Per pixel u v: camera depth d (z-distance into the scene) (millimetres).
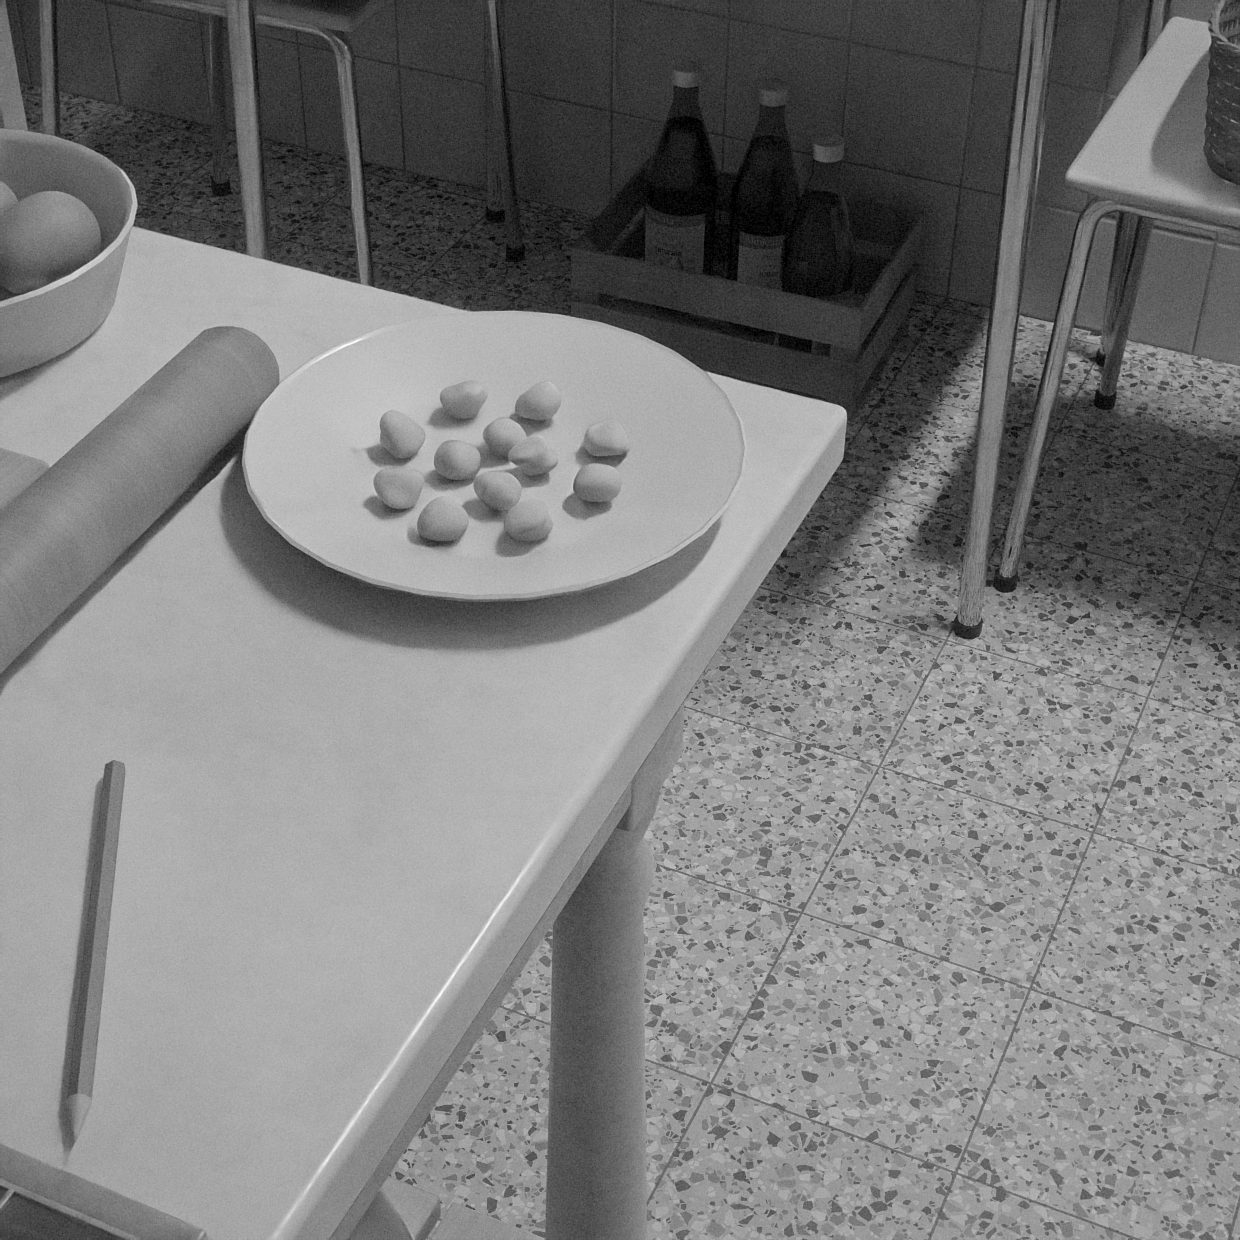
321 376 895
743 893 1844
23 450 880
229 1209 597
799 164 2596
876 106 2508
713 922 1817
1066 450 2368
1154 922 1824
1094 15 2336
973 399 2444
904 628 2124
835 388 2375
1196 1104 1675
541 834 712
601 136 2691
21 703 759
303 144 2897
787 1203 1600
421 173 2842
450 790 728
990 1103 1674
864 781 1954
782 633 2116
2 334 894
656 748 964
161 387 842
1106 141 1934
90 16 2923
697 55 2568
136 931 677
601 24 2598
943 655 2093
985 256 2562
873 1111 1666
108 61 2956
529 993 1754
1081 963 1787
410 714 757
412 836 711
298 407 879
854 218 2512
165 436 825
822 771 1963
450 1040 669
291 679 771
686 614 803
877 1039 1722
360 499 849
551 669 777
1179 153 1918
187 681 770
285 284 985
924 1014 1742
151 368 929
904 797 1938
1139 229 2277
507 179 2600
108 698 762
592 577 791
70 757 738
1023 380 2476
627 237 2559
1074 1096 1680
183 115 2956
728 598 822
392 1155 794
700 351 2416
